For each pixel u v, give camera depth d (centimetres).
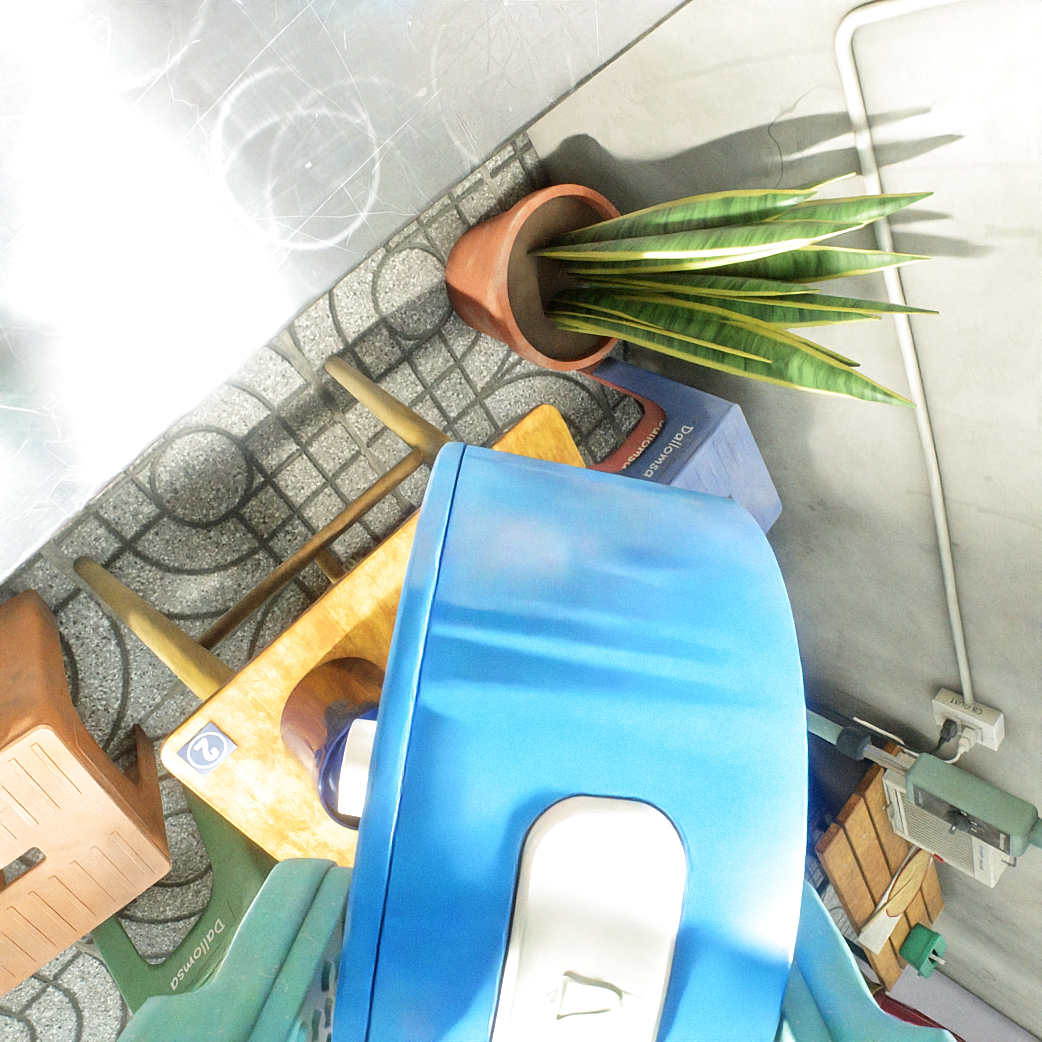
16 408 24.0
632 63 91.7
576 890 6.1
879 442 108.6
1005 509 99.3
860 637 151.1
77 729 77.4
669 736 6.7
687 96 89.6
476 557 7.4
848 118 76.9
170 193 25.0
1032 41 59.7
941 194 75.5
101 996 110.4
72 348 24.6
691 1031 6.3
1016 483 94.8
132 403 26.1
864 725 148.0
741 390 123.8
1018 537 101.0
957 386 91.3
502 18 30.2
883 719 168.6
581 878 6.1
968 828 108.1
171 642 74.9
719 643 7.2
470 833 6.2
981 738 135.6
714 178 96.0
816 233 64.0
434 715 6.5
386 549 61.8
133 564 98.4
